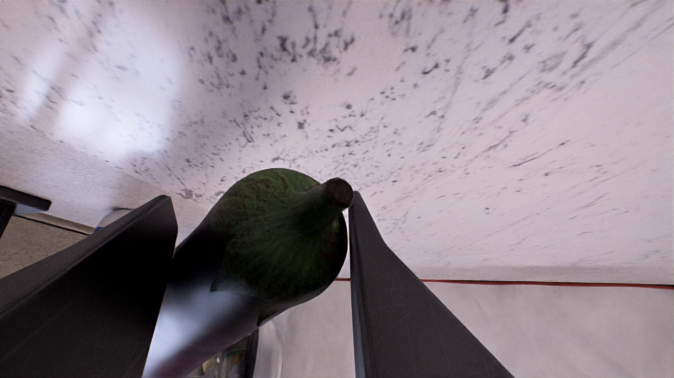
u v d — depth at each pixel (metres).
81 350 0.067
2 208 0.357
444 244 0.400
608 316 0.513
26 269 0.064
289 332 0.723
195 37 0.140
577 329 0.526
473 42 0.131
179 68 0.159
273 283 0.067
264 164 0.244
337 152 0.219
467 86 0.153
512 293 0.580
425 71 0.147
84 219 0.438
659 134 0.174
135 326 0.081
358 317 0.051
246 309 0.078
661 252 0.355
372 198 0.286
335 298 0.712
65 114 0.205
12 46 0.155
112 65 0.161
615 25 0.119
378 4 0.119
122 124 0.210
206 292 0.079
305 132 0.200
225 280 0.070
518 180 0.233
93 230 0.686
